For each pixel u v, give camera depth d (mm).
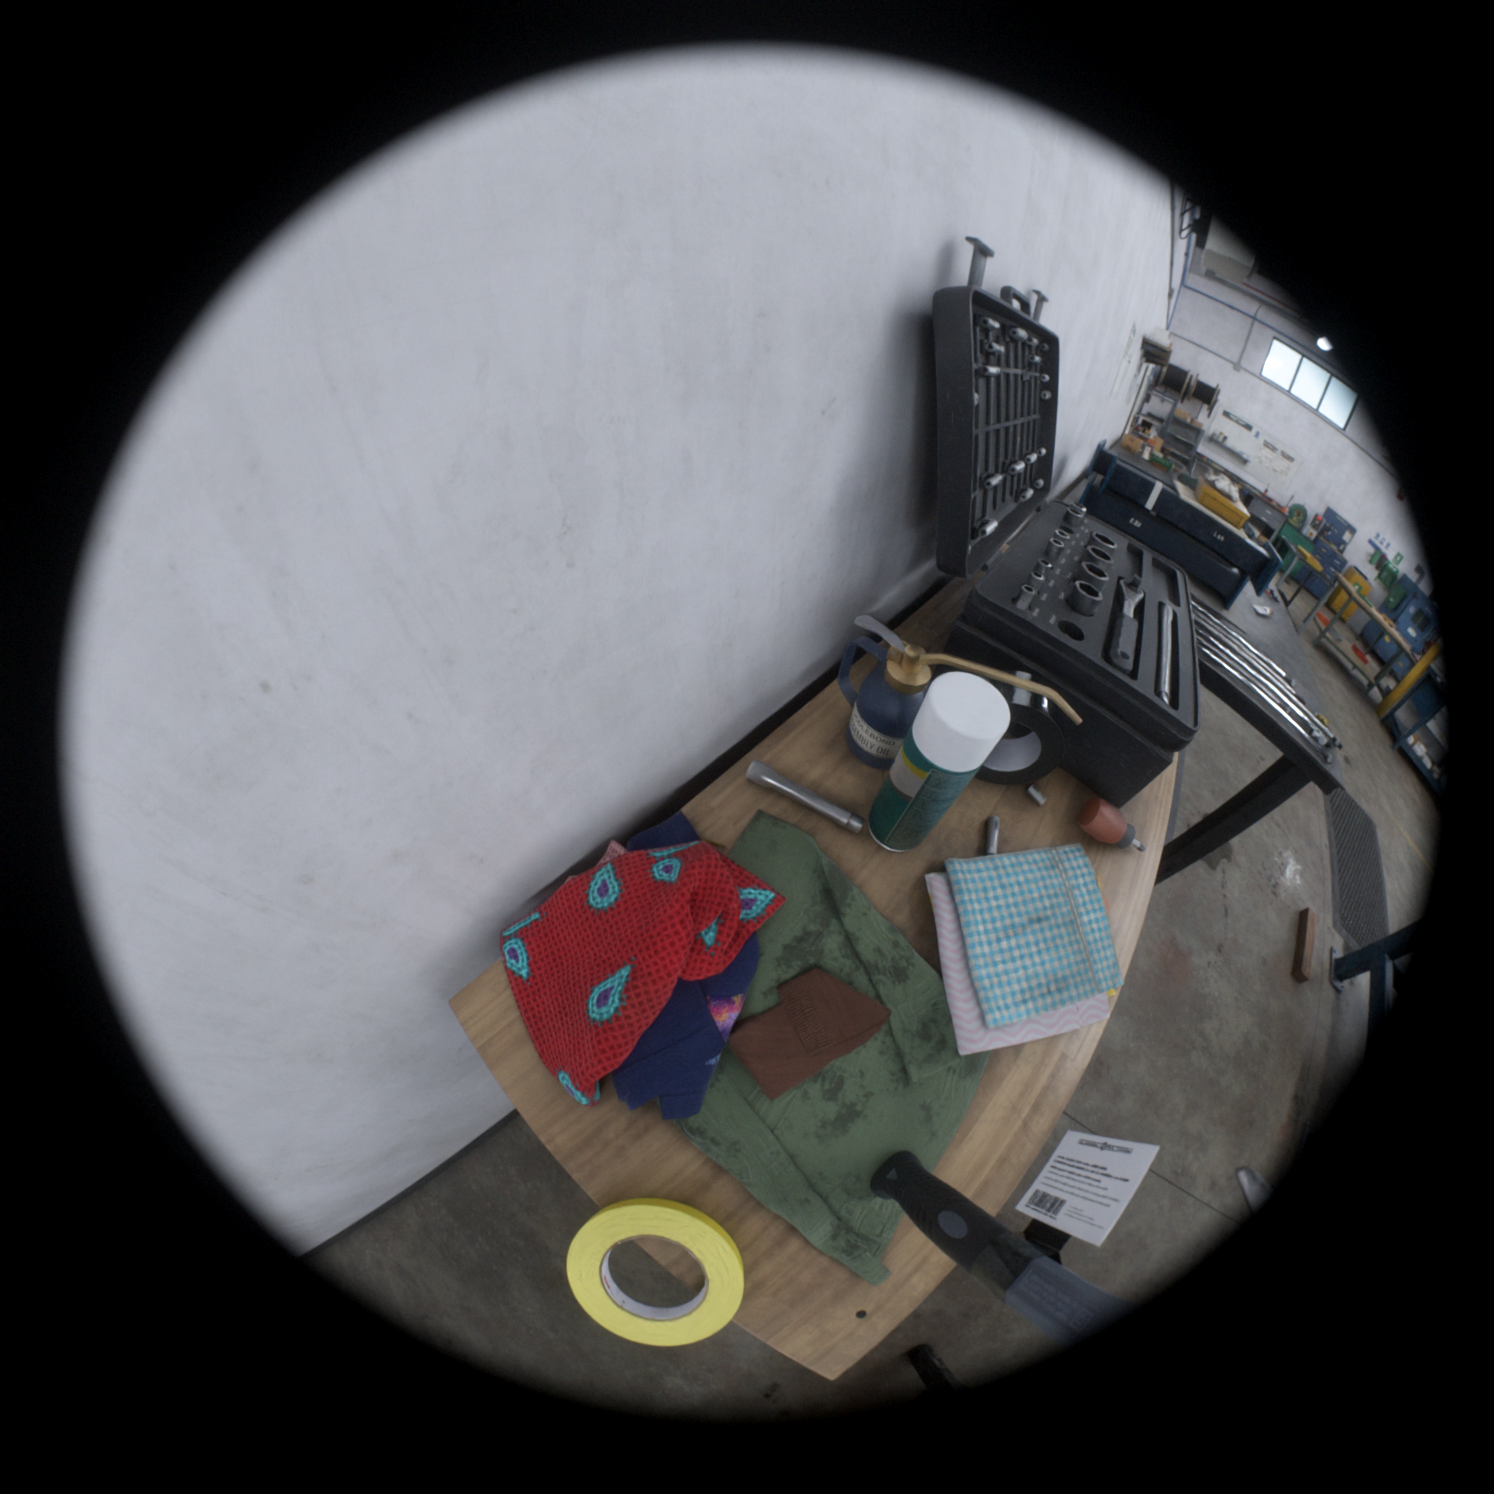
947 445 345
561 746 326
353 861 220
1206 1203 498
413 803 242
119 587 58
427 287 95
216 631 105
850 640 641
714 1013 297
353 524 137
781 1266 187
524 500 196
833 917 369
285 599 127
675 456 247
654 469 243
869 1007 311
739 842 412
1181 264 2028
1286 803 1470
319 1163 295
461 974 376
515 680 260
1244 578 835
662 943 303
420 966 319
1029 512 578
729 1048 300
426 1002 351
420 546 168
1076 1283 56
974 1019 293
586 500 224
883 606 663
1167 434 4747
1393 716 1827
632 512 252
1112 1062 922
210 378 54
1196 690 357
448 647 210
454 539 180
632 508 250
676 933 306
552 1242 647
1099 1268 485
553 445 188
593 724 340
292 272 53
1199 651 765
